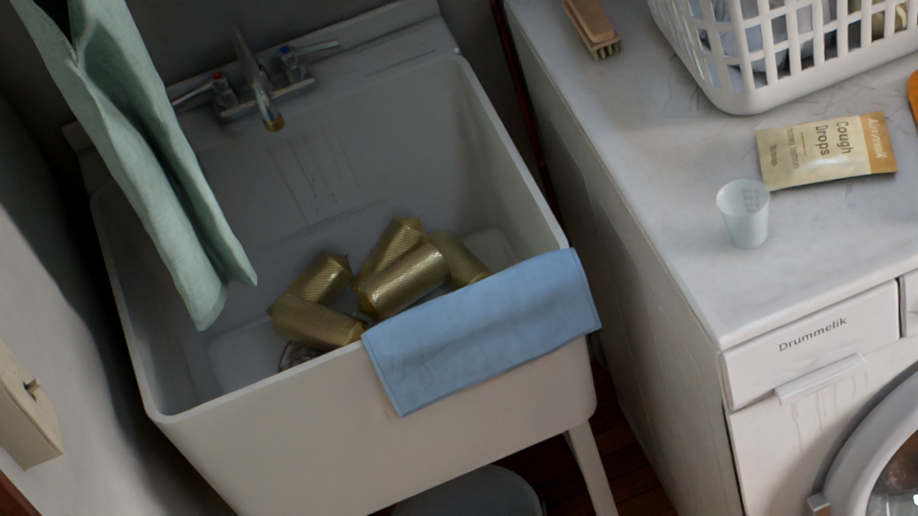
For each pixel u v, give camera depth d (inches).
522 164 79.88
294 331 87.81
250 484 78.53
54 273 74.21
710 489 84.60
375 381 76.29
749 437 71.48
